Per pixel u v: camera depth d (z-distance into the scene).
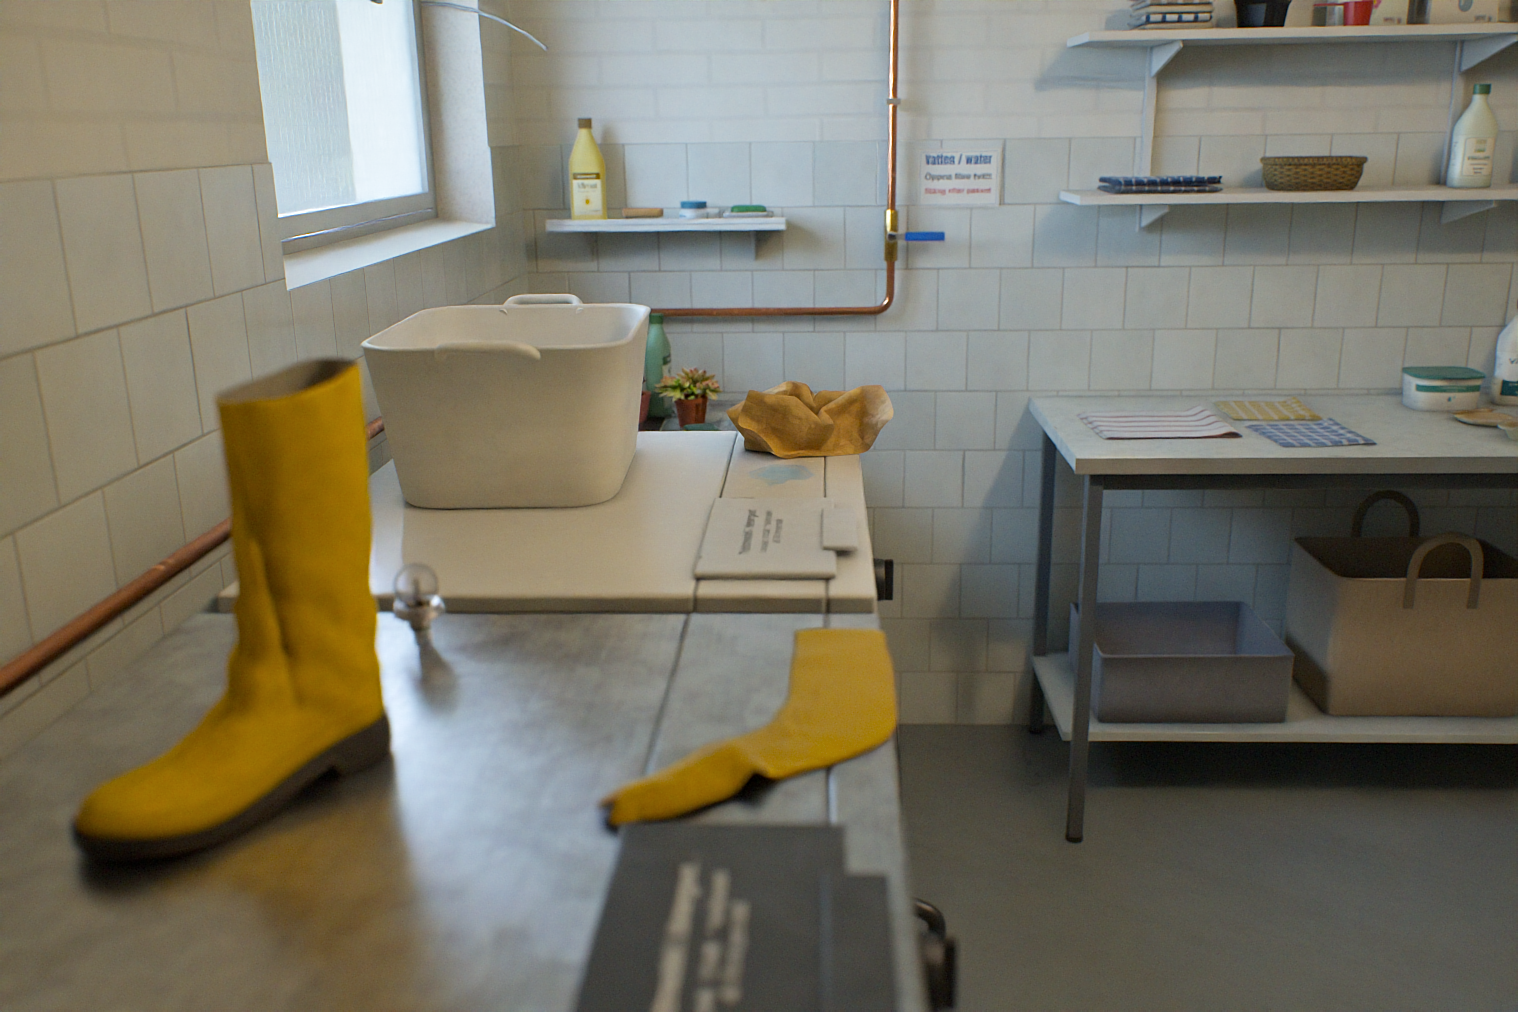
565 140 3.181
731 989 0.685
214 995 0.701
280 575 0.876
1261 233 3.173
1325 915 2.689
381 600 1.305
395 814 0.883
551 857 0.828
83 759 0.968
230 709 0.886
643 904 0.761
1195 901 2.742
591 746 0.976
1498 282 3.184
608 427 1.566
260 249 1.713
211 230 1.576
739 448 1.870
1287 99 3.091
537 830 0.860
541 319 1.865
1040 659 3.417
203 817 0.843
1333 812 3.086
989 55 3.089
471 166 2.914
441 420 1.541
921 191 3.173
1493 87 3.066
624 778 0.927
